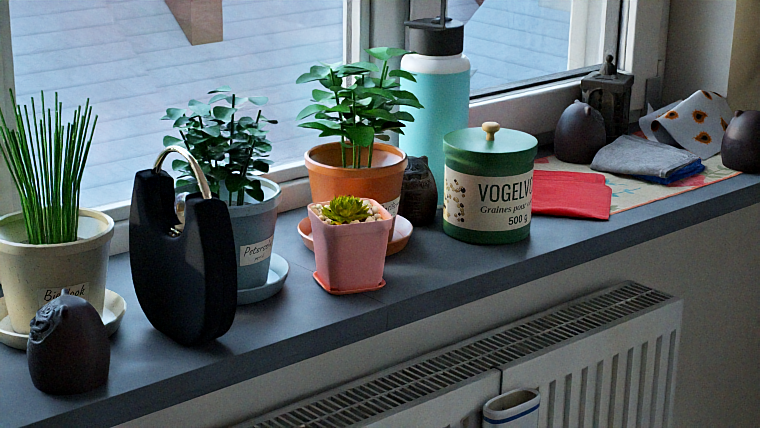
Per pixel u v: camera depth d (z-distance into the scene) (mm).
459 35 1721
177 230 1339
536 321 1894
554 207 1752
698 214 1823
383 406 1647
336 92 1575
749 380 2434
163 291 1356
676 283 2196
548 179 1885
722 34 2140
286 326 1403
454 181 1640
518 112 1984
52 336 1230
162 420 1551
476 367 1757
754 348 2417
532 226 1713
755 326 2400
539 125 2024
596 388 1900
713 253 2248
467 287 1542
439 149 1744
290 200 1758
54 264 1309
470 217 1637
